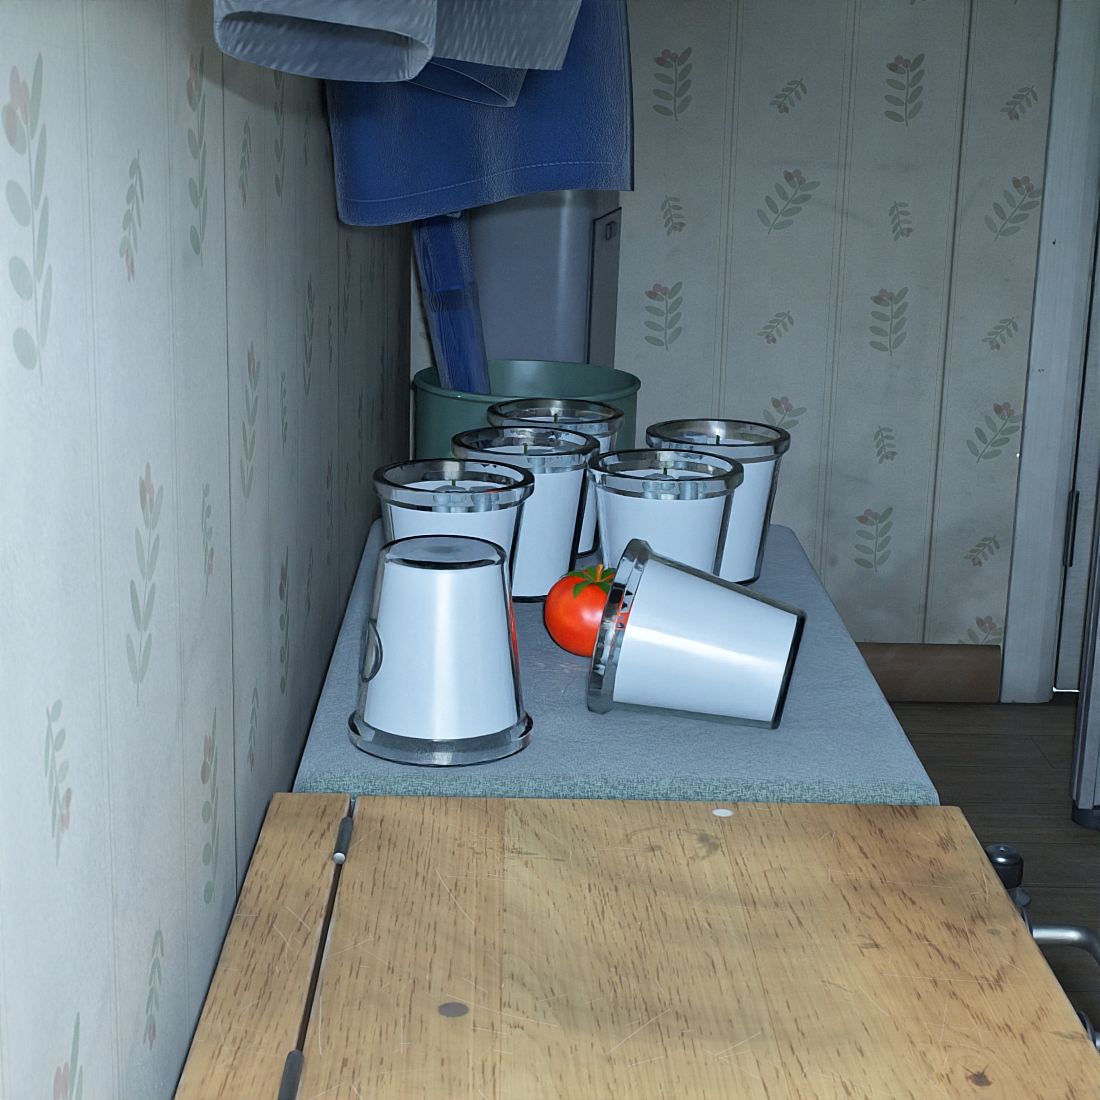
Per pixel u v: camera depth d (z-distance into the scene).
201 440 0.771
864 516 2.395
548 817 0.881
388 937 0.760
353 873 0.817
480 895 0.799
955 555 2.410
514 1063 0.670
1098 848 2.007
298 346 1.112
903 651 2.429
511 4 0.640
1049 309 2.322
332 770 0.919
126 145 0.611
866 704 1.029
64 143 0.527
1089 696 2.023
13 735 0.485
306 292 1.149
